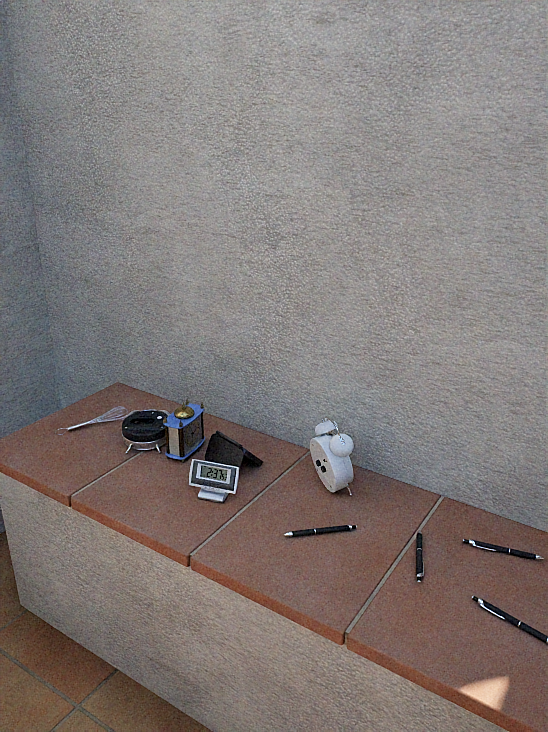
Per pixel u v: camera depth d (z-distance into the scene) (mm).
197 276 1493
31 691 1428
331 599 1059
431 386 1257
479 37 999
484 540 1200
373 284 1250
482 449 1243
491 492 1265
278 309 1399
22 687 1437
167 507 1275
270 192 1303
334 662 1058
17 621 1608
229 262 1426
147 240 1540
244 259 1400
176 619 1274
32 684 1444
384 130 1131
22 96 1606
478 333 1166
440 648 972
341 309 1311
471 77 1024
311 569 1122
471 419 1233
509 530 1227
